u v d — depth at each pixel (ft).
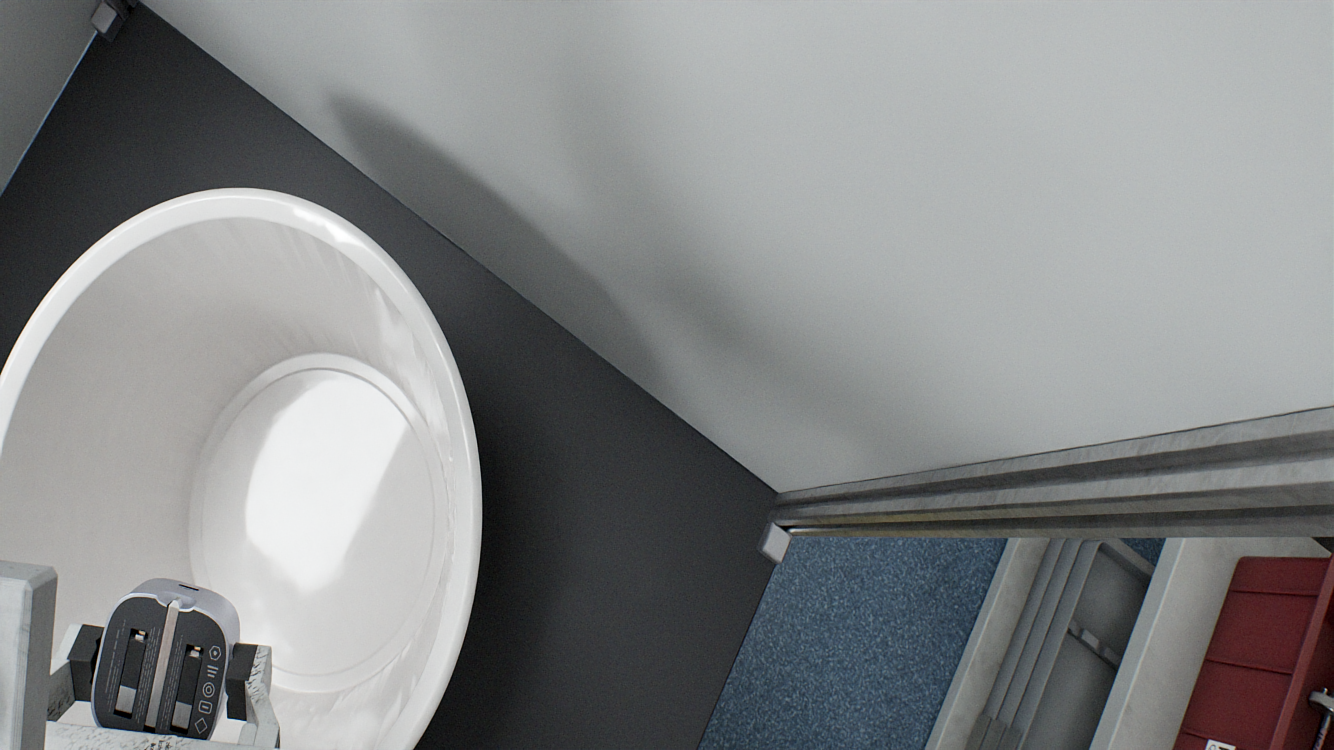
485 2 1.218
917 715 4.983
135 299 1.802
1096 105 0.673
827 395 1.555
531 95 1.365
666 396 2.334
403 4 1.407
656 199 1.369
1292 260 0.660
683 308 1.690
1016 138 0.759
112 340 1.830
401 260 2.524
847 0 0.764
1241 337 0.762
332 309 2.098
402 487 2.397
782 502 2.299
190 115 2.627
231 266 1.879
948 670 5.021
